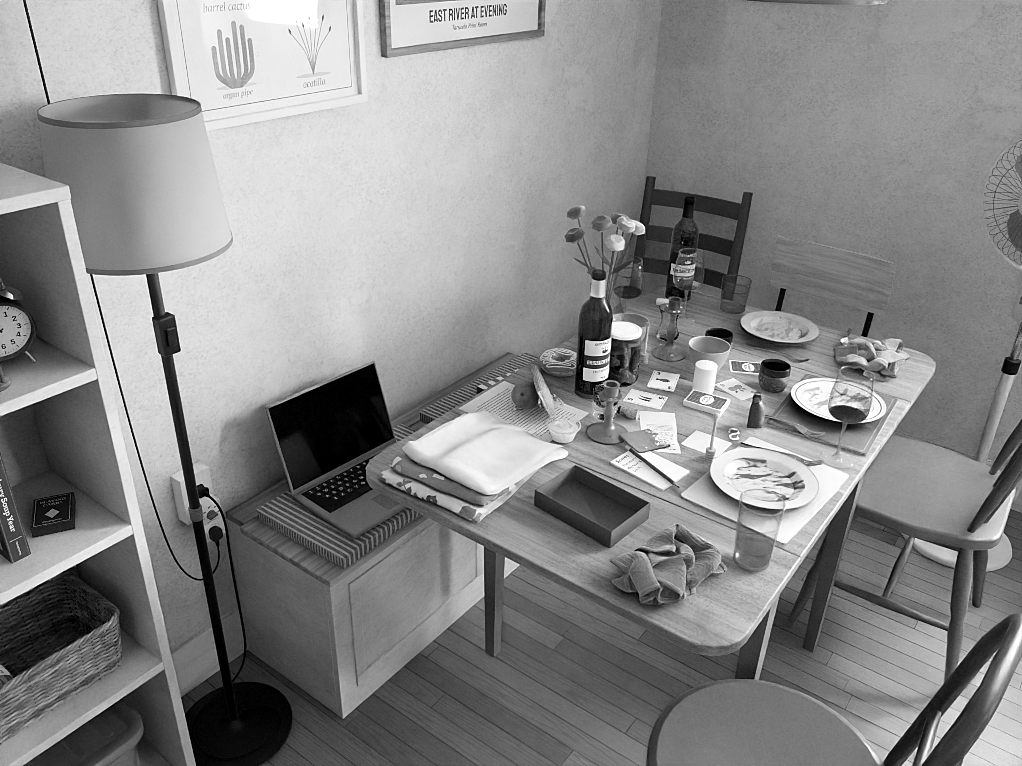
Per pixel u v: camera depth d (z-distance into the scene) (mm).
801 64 2790
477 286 2621
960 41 2501
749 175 3031
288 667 2155
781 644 2326
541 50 2526
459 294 2560
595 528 1507
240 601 2184
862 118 2738
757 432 1852
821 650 2309
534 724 2076
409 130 2185
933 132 2630
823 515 1595
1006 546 2679
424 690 2160
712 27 2920
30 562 1418
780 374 1980
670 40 3026
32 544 1459
